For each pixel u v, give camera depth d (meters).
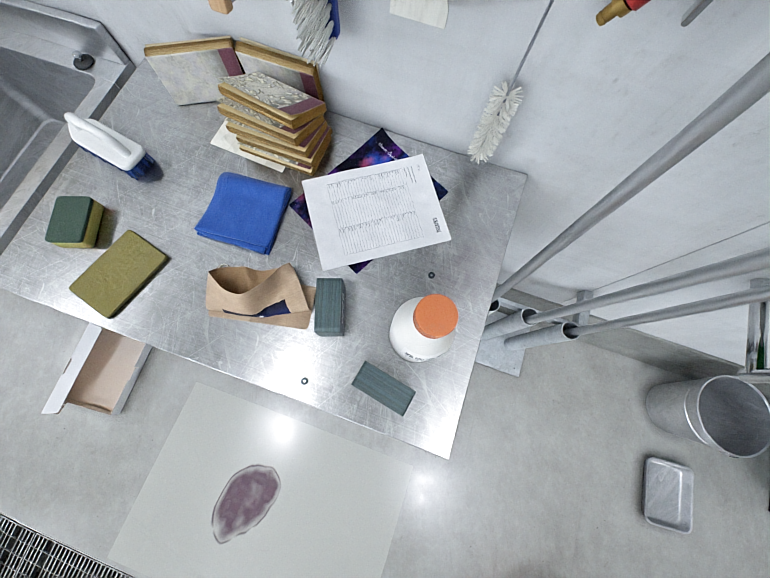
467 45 0.504
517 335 1.361
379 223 0.659
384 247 0.648
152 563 1.227
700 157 0.543
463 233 0.662
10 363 1.405
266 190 0.654
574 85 0.505
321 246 0.645
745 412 1.245
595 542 1.280
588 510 1.309
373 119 0.712
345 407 0.566
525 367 1.452
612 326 0.853
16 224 0.709
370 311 0.613
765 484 1.349
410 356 0.487
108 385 1.389
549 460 1.353
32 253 0.628
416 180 0.691
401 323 0.464
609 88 0.492
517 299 1.375
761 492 1.340
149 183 0.674
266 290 0.565
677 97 0.472
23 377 1.392
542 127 0.589
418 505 1.297
